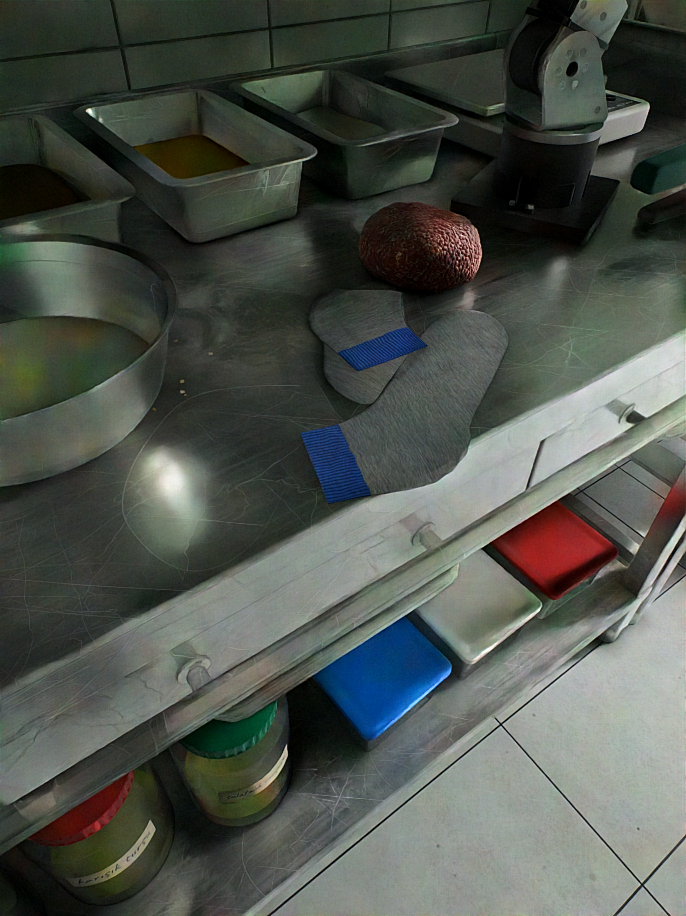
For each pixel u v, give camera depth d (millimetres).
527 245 616
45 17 690
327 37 882
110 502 370
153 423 421
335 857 1027
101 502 370
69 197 615
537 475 575
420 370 462
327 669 957
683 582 1419
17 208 598
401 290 551
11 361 421
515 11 1042
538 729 1179
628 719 1195
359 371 460
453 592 1058
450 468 393
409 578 353
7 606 319
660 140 837
